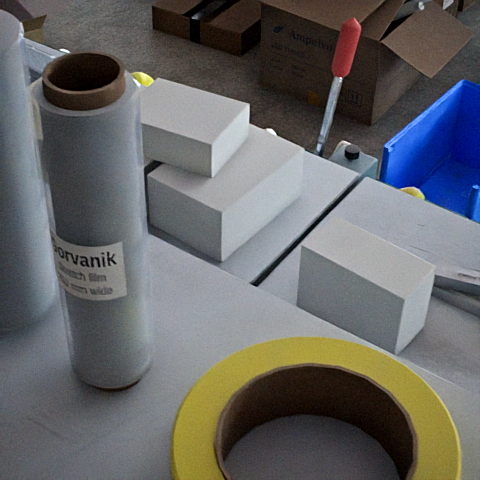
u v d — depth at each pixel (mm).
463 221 1096
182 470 623
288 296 997
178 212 1034
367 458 699
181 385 749
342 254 921
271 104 3410
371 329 928
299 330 797
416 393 676
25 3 3624
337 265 912
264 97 3444
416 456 632
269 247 1055
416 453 634
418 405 668
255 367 692
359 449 705
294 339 714
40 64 1340
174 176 1032
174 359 769
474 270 1033
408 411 664
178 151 1030
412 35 3178
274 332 794
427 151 2997
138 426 718
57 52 1365
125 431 714
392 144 2738
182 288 831
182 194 1013
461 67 3644
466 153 3131
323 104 3387
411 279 896
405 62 3364
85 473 684
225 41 3647
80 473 683
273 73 3438
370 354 704
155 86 1085
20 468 685
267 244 1058
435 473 624
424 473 624
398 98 3458
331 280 929
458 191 3049
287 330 796
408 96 3474
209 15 3896
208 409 662
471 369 925
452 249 1058
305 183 1143
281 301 822
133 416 725
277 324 801
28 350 773
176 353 774
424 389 679
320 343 711
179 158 1035
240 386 679
